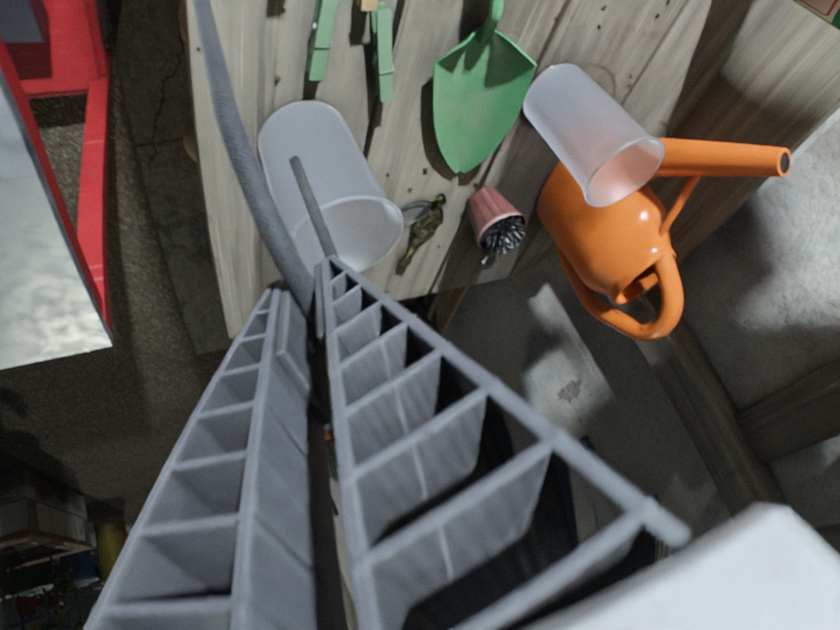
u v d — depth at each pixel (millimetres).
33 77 692
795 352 483
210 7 107
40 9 584
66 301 446
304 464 62
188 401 2494
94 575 3886
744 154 294
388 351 61
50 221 353
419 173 412
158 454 3007
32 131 304
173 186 1254
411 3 259
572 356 887
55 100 863
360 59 285
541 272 915
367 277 532
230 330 511
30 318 438
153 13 810
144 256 1437
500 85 333
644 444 754
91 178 633
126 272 1458
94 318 491
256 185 82
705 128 466
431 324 1300
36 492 2395
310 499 58
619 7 310
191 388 2377
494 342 1134
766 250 493
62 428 2148
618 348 771
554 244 645
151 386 2183
